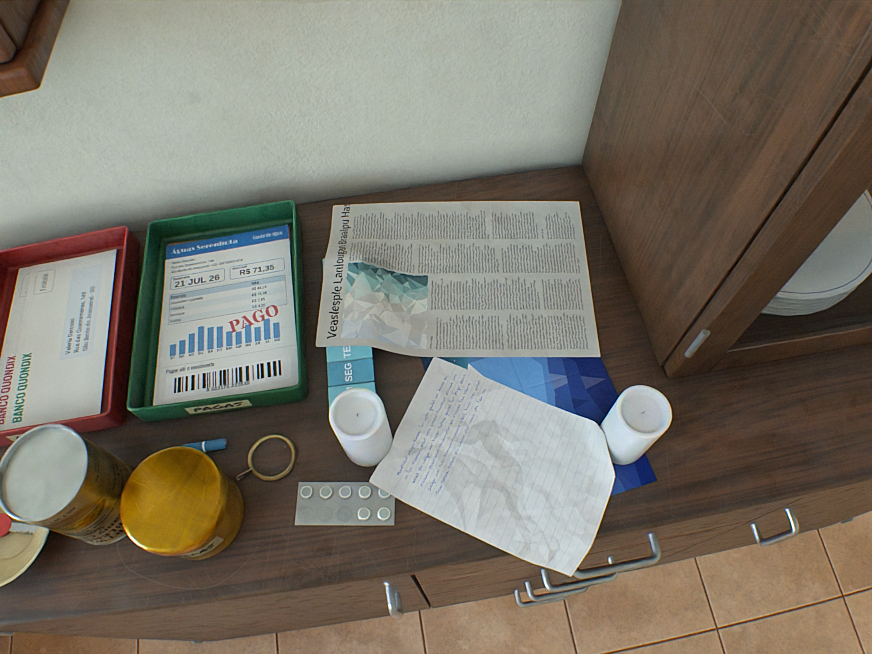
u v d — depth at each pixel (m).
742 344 0.549
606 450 0.531
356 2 0.513
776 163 0.361
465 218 0.690
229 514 0.498
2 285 0.657
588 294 0.636
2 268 0.662
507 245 0.670
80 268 0.667
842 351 0.596
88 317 0.635
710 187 0.445
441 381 0.592
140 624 0.679
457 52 0.577
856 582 1.252
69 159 0.607
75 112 0.557
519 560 0.640
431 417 0.575
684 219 0.494
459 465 0.551
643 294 0.606
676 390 0.582
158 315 0.637
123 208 0.686
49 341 0.622
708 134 0.434
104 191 0.657
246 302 0.638
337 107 0.614
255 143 0.638
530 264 0.657
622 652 1.211
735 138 0.400
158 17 0.490
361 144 0.666
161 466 0.487
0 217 0.658
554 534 0.519
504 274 0.651
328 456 0.560
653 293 0.581
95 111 0.561
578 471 0.545
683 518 0.523
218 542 0.499
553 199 0.701
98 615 0.497
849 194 0.344
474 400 0.582
